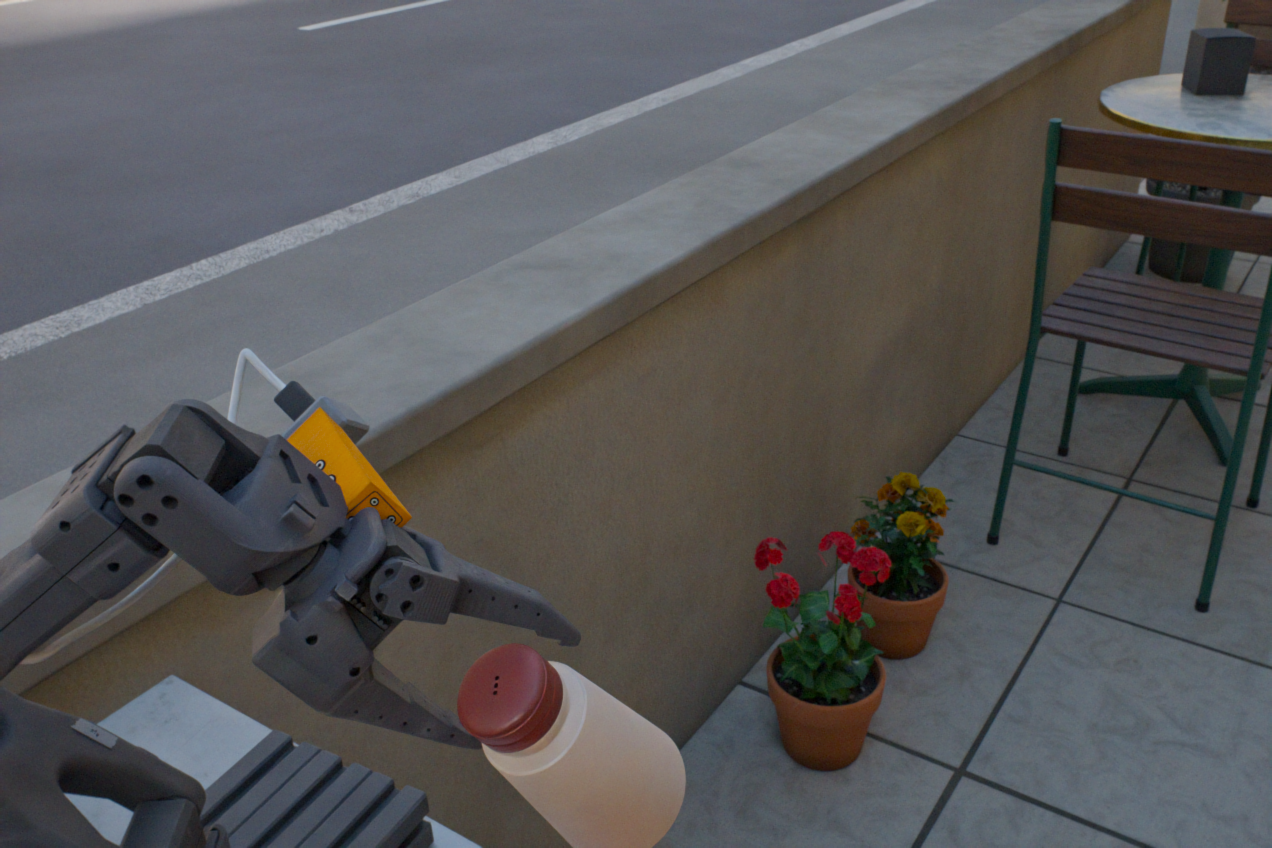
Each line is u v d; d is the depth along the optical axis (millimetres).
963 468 2592
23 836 443
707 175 1747
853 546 1702
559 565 1420
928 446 2557
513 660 438
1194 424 2740
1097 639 2063
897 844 1677
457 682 1302
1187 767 1791
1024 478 2547
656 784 480
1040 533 2358
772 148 1868
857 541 1923
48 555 391
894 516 1974
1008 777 1785
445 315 1300
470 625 1296
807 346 1881
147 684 945
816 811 1736
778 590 1639
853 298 1993
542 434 1323
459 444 1203
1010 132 2500
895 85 2236
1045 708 1915
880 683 1752
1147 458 2608
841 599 1607
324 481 447
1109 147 1912
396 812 668
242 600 1008
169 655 957
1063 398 2873
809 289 1833
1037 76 2564
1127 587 2194
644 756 475
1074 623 2104
